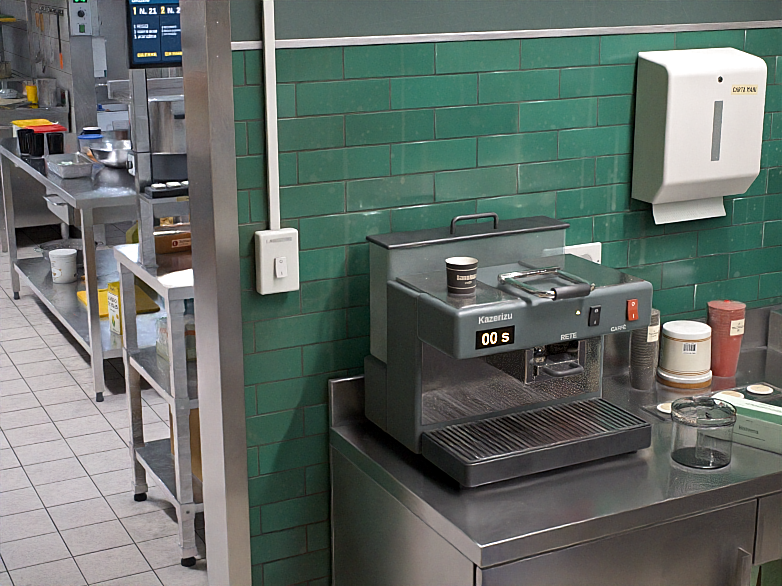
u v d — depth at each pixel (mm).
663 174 2640
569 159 2659
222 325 2375
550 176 2645
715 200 2817
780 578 2804
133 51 3574
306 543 2585
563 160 2652
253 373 2434
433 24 2437
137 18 3557
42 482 4443
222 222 2325
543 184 2641
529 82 2565
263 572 2553
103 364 5709
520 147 2593
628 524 2149
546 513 2129
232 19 2250
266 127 2314
